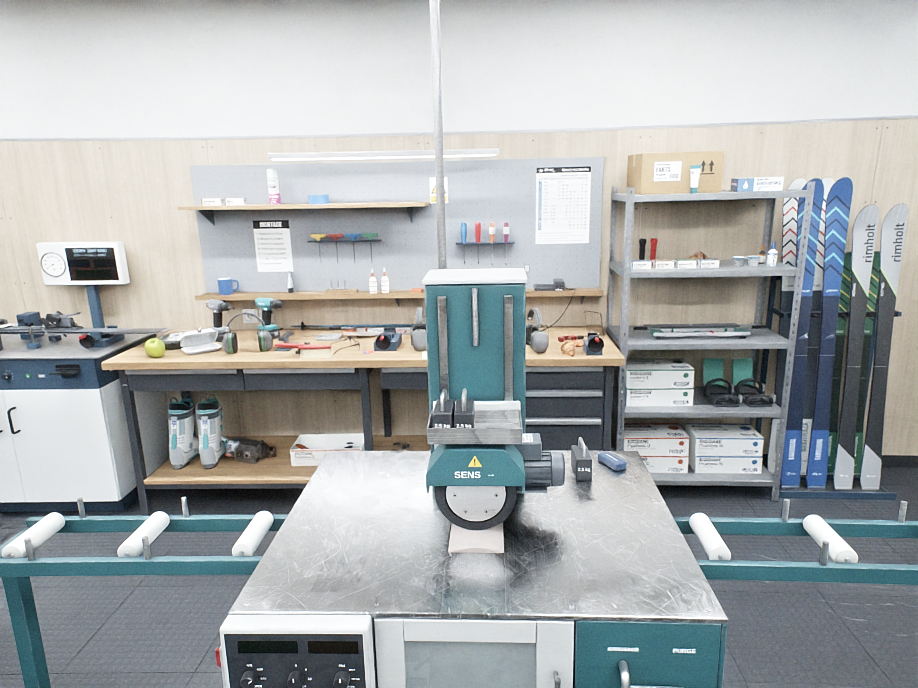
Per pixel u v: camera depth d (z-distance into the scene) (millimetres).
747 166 3463
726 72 3351
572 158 3479
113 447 3389
